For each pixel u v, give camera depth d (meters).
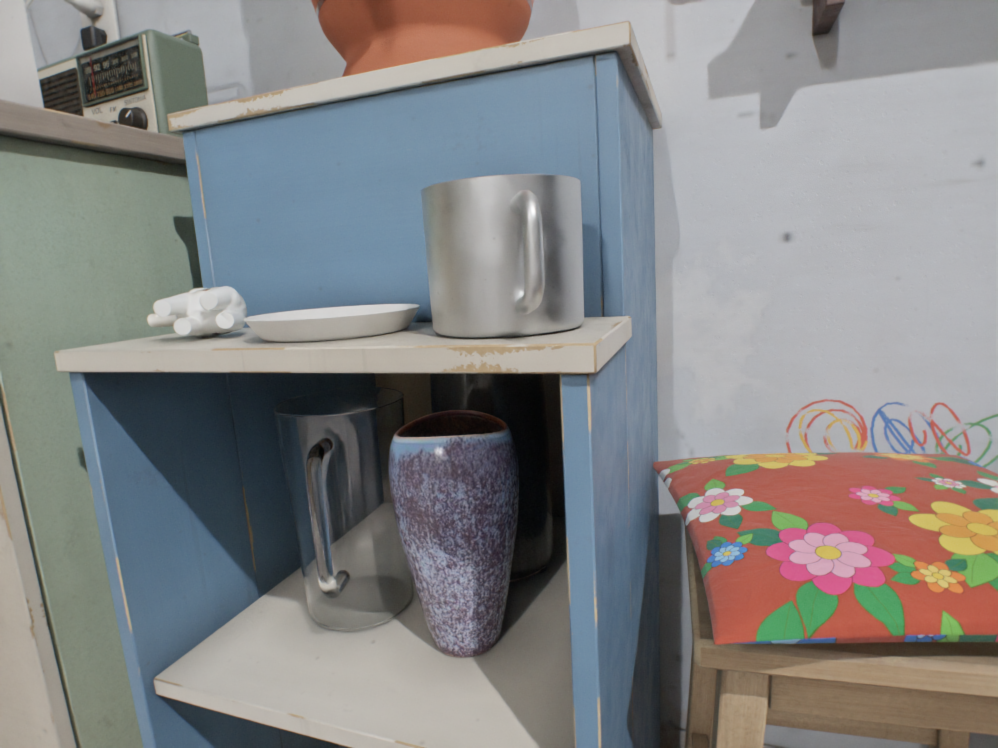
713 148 0.651
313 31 0.788
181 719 0.517
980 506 0.431
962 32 0.557
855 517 0.432
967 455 0.620
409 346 0.333
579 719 0.344
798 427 0.673
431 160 0.460
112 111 0.722
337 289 0.510
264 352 0.367
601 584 0.342
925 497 0.451
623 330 0.390
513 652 0.500
